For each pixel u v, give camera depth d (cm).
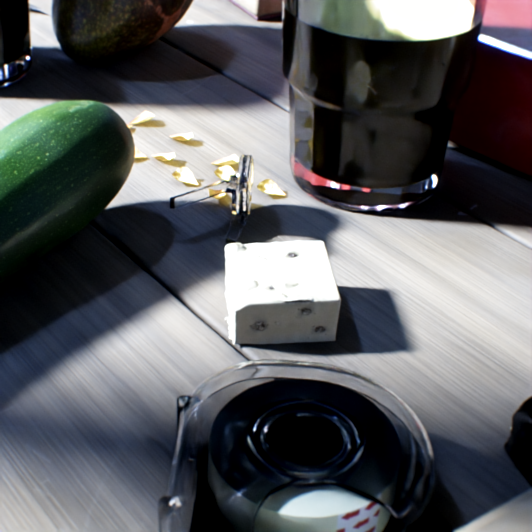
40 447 30.5
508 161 46.0
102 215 42.2
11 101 51.6
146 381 33.3
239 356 34.5
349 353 34.9
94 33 53.5
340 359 34.6
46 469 29.8
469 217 43.0
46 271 38.6
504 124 45.4
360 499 26.2
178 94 52.9
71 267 38.8
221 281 38.4
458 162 47.2
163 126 49.6
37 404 32.2
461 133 47.5
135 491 29.1
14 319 35.9
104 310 36.5
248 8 62.7
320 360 34.5
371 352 34.9
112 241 41.0
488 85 45.3
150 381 33.3
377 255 40.2
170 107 51.5
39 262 39.1
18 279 38.1
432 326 36.3
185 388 33.0
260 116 50.9
